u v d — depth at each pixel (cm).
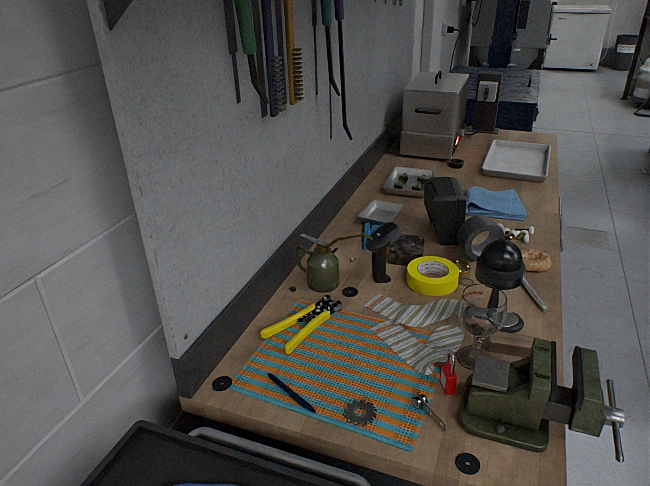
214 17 87.1
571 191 390.3
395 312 120.0
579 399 79.5
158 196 80.7
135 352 96.1
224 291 105.5
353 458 89.1
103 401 89.9
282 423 92.9
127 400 96.1
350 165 173.0
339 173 163.4
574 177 413.4
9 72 64.1
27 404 74.7
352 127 168.4
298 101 124.9
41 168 70.6
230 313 107.8
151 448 80.8
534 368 84.8
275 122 115.1
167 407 109.1
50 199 72.8
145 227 80.1
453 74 215.8
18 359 72.1
